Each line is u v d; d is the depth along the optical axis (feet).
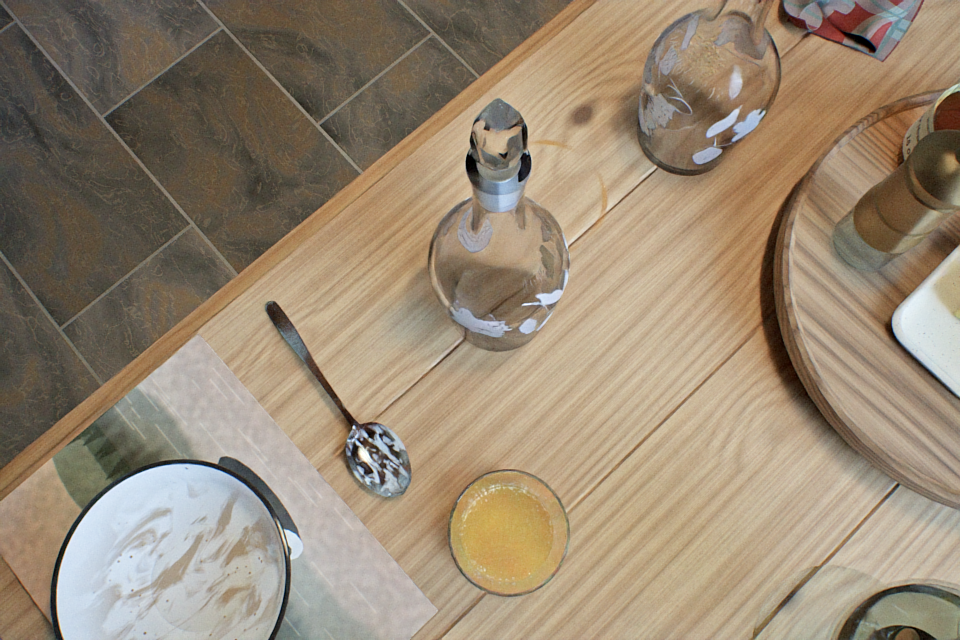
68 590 1.755
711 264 2.120
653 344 2.063
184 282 4.745
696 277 2.110
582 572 1.914
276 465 1.980
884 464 1.828
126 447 1.999
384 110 5.033
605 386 2.036
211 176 4.930
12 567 1.925
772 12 2.327
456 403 2.031
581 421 2.012
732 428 2.001
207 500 1.907
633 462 1.982
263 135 5.001
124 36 5.215
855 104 2.241
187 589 1.894
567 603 1.895
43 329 4.681
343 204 2.289
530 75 2.284
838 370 1.903
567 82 2.276
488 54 5.130
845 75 2.266
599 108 2.252
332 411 2.031
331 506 1.950
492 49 5.140
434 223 2.166
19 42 5.217
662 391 2.029
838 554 1.915
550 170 2.202
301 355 2.031
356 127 5.004
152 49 5.185
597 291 2.105
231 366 2.067
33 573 1.920
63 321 4.692
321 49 5.162
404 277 2.125
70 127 5.041
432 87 5.072
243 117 5.038
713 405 2.017
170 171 4.945
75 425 2.129
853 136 2.037
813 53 2.287
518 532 1.869
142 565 1.896
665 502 1.955
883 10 2.230
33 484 1.978
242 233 4.823
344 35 5.188
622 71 2.282
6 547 1.938
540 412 2.020
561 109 2.253
